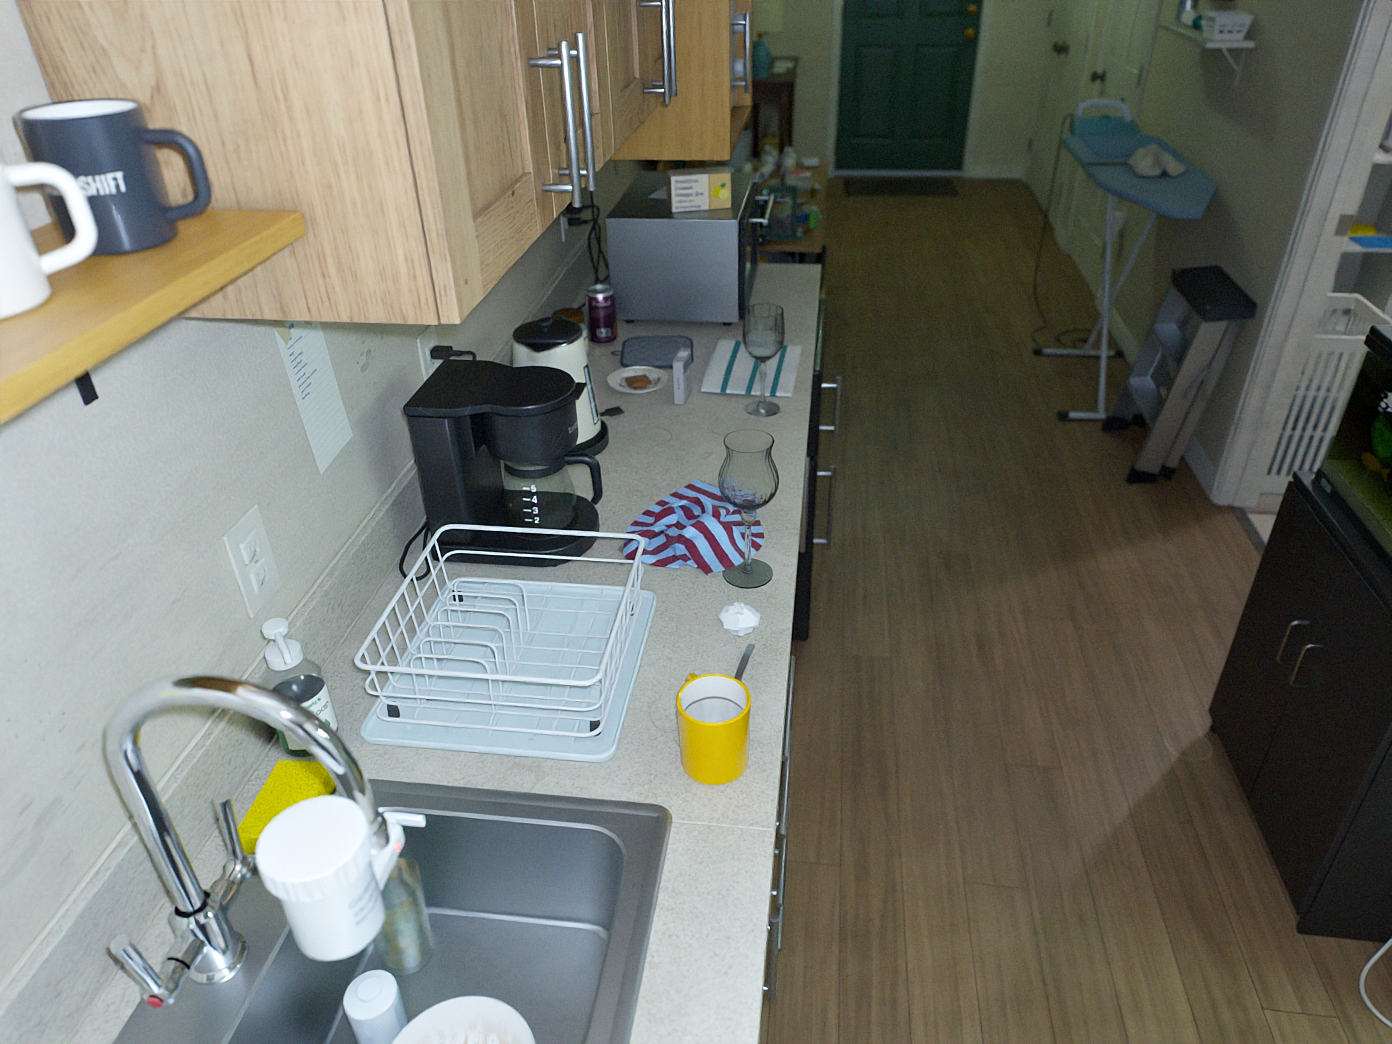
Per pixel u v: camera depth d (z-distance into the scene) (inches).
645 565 57.20
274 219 31.83
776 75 235.66
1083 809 85.84
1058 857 81.66
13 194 24.30
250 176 32.40
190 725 40.85
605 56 53.36
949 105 265.53
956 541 121.51
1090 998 71.32
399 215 32.43
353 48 29.81
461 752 44.94
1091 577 114.57
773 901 78.66
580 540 57.15
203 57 30.56
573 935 43.49
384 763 44.48
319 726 28.73
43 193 31.92
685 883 38.71
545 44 42.53
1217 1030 69.19
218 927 34.86
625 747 44.97
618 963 35.78
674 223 83.48
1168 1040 68.65
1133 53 175.28
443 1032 38.55
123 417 36.02
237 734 43.01
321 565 50.88
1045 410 151.41
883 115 268.93
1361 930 74.19
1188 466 135.87
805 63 264.42
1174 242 148.52
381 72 30.07
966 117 266.33
